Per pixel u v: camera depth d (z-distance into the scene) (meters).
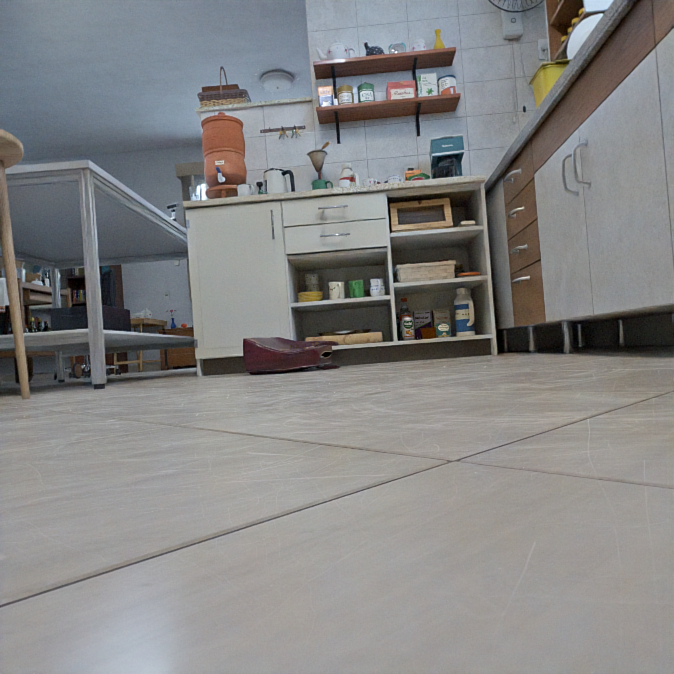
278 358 2.238
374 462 0.369
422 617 0.155
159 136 6.572
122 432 0.643
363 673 0.130
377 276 3.178
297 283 3.108
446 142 2.883
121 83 5.281
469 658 0.133
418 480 0.311
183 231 3.153
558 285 1.954
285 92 5.701
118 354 6.661
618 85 1.420
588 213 1.656
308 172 3.220
